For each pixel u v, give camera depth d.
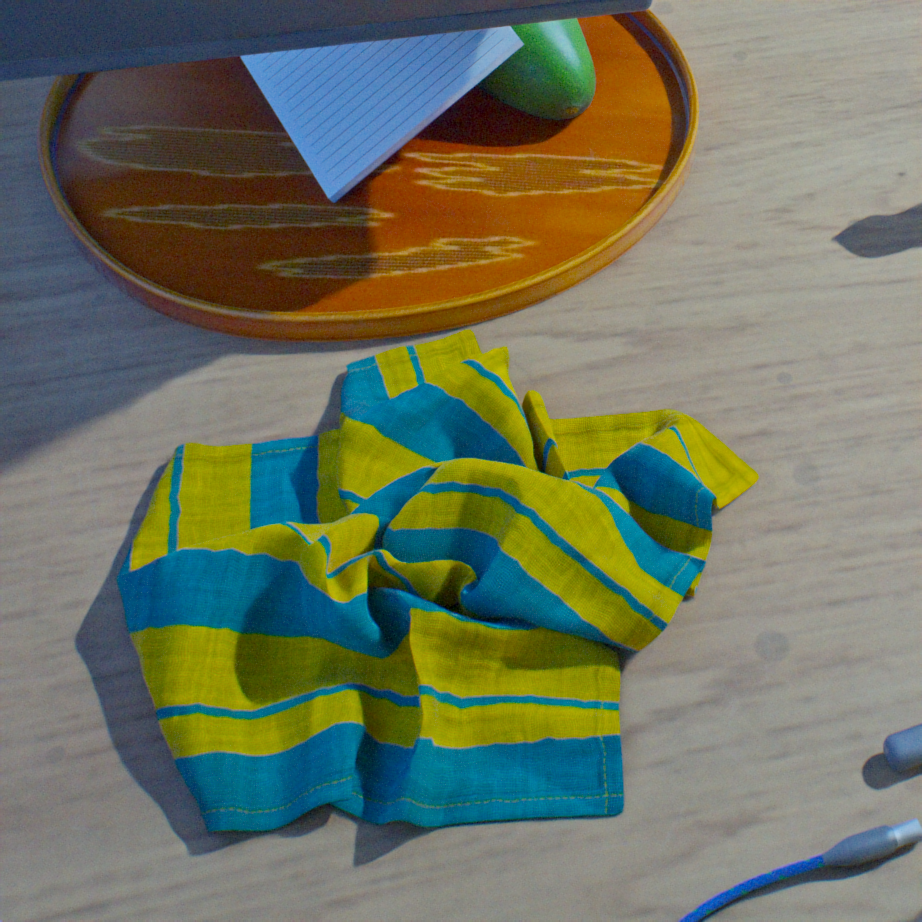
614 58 0.951
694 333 0.805
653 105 0.921
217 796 0.628
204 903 0.611
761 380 0.784
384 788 0.638
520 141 0.898
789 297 0.823
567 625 0.665
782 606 0.697
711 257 0.843
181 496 0.725
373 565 0.672
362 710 0.652
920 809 0.636
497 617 0.672
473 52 0.864
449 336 0.799
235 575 0.672
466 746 0.650
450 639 0.658
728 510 0.731
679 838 0.627
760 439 0.759
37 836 0.630
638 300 0.821
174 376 0.784
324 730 0.645
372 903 0.610
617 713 0.659
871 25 0.985
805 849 0.625
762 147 0.904
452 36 0.875
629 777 0.643
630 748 0.651
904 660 0.680
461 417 0.741
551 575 0.670
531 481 0.682
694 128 0.889
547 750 0.647
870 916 0.609
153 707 0.664
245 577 0.676
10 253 0.841
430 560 0.689
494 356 0.751
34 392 0.777
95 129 0.901
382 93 0.875
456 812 0.632
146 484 0.740
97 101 0.918
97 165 0.881
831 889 0.615
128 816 0.634
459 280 0.822
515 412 0.734
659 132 0.904
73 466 0.747
